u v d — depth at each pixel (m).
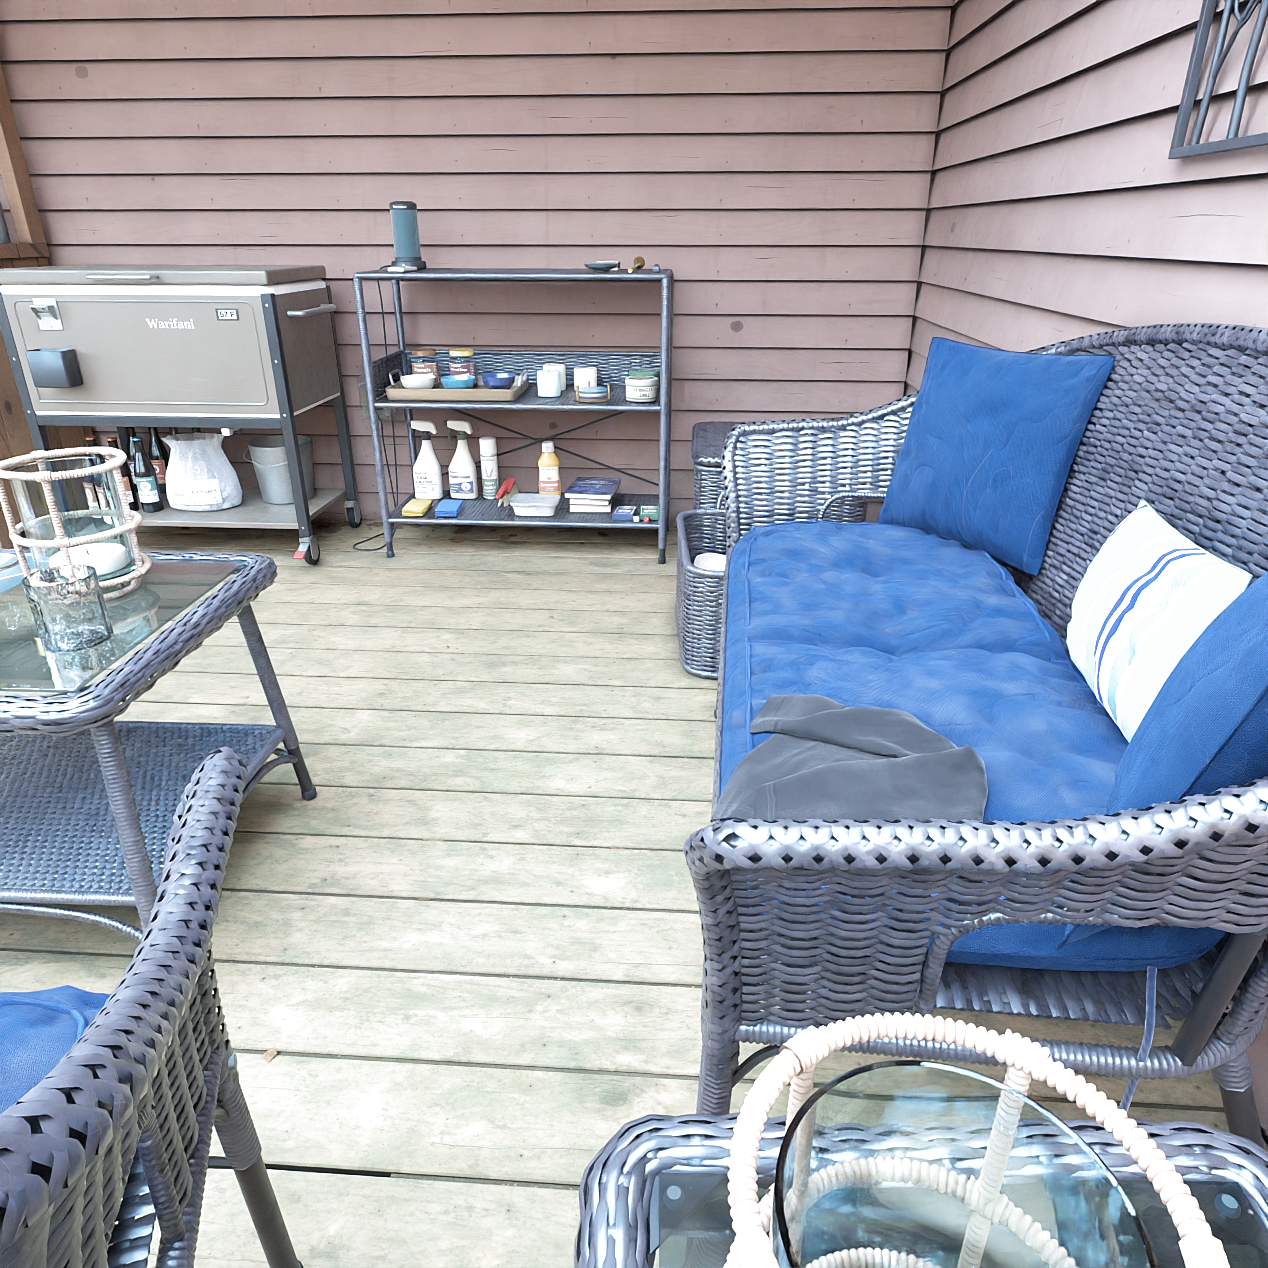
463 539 2.988
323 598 2.514
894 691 1.010
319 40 2.601
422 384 2.667
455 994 1.208
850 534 1.536
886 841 0.531
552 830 1.539
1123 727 0.912
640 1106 1.053
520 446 3.002
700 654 2.046
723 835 0.550
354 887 1.405
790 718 0.957
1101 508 1.252
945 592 1.282
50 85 2.698
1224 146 1.131
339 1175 0.976
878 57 2.530
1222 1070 0.740
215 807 0.559
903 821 0.544
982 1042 0.365
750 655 1.116
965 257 2.309
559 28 2.551
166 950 0.420
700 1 2.496
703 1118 0.544
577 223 2.761
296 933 1.313
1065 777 0.846
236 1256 0.899
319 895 1.393
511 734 1.834
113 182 2.805
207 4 2.581
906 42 2.502
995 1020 1.168
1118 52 1.464
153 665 1.100
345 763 1.734
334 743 1.805
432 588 2.585
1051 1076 0.350
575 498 2.809
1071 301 1.627
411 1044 1.133
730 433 1.703
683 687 2.026
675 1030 1.153
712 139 2.643
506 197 2.740
